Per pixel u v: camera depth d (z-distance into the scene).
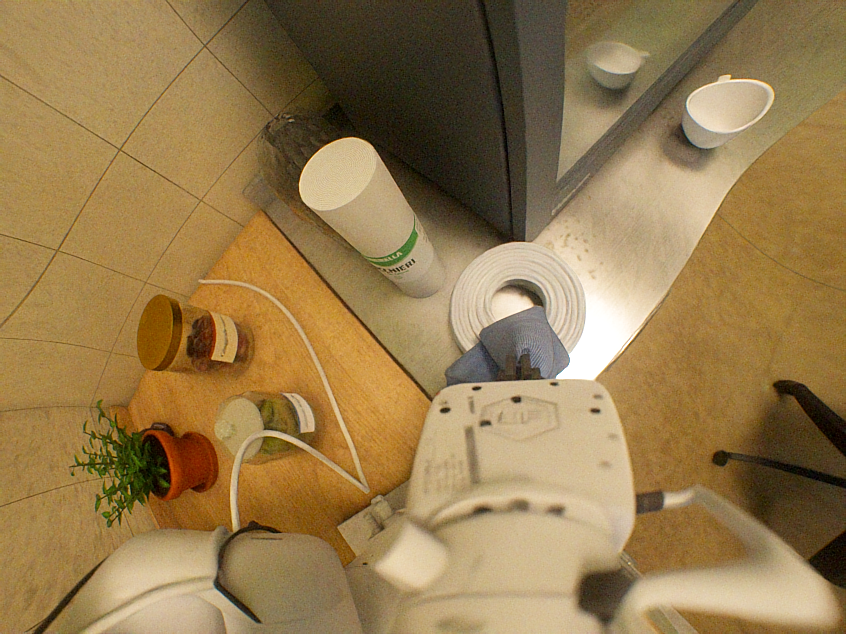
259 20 0.346
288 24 0.311
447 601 0.068
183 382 0.618
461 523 0.095
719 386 0.998
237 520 0.235
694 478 0.964
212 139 0.460
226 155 0.503
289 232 0.596
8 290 0.350
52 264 0.363
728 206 1.079
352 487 0.472
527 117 0.217
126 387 0.654
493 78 0.200
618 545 0.100
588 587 0.059
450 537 0.092
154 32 0.288
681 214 0.397
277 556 0.167
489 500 0.102
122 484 0.363
